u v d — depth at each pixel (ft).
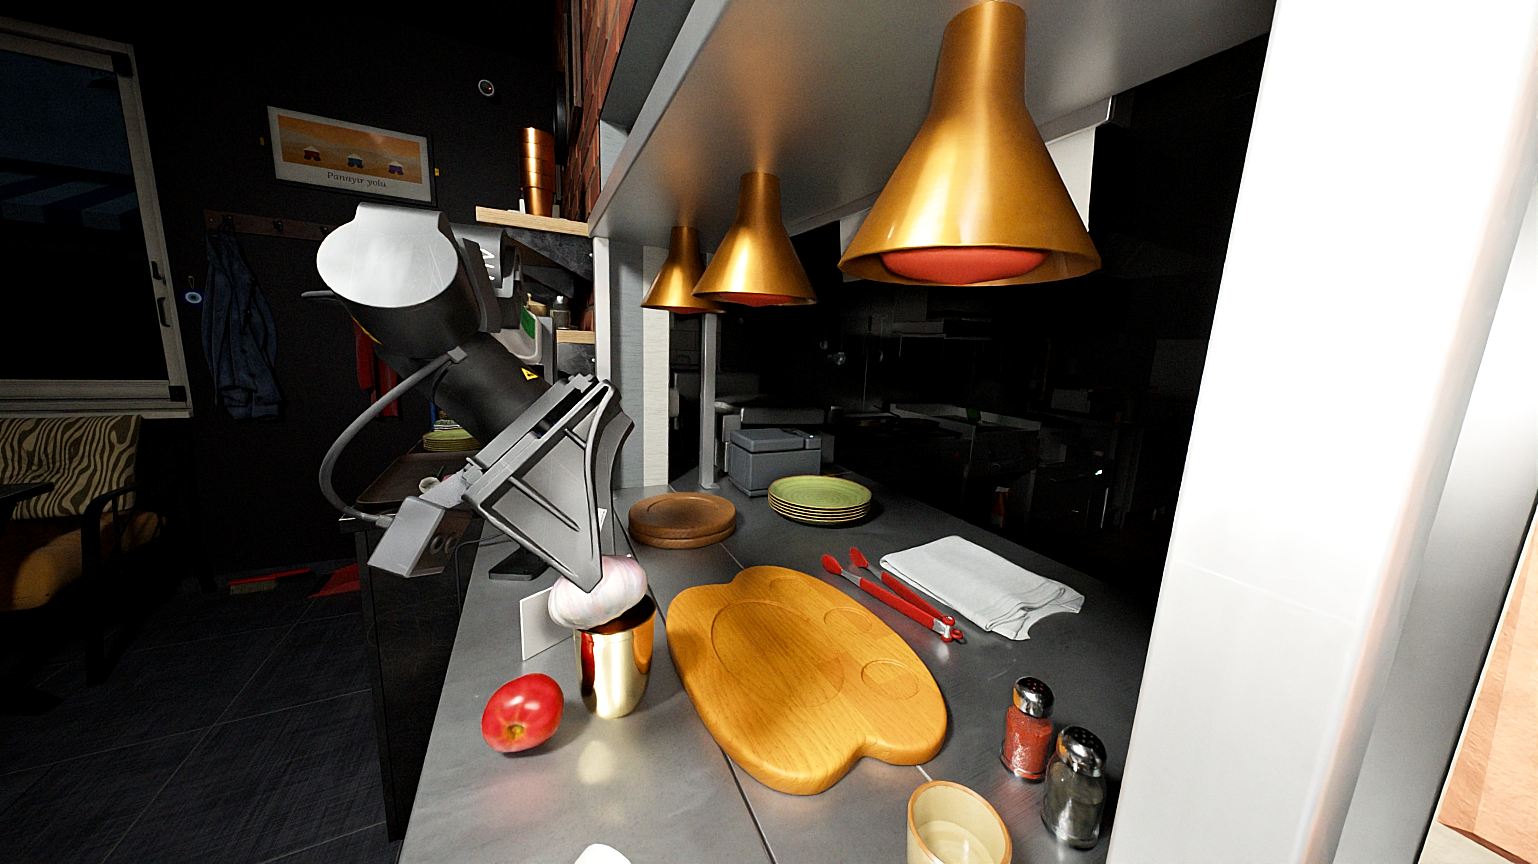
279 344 7.207
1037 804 1.298
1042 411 12.520
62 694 5.193
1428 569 0.732
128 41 6.145
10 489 4.661
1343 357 0.263
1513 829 0.246
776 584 2.303
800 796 1.286
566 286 5.606
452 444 4.678
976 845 1.160
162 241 6.617
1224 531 0.312
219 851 3.749
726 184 2.048
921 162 0.925
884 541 3.014
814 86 1.236
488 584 2.274
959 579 2.429
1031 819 1.255
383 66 7.221
